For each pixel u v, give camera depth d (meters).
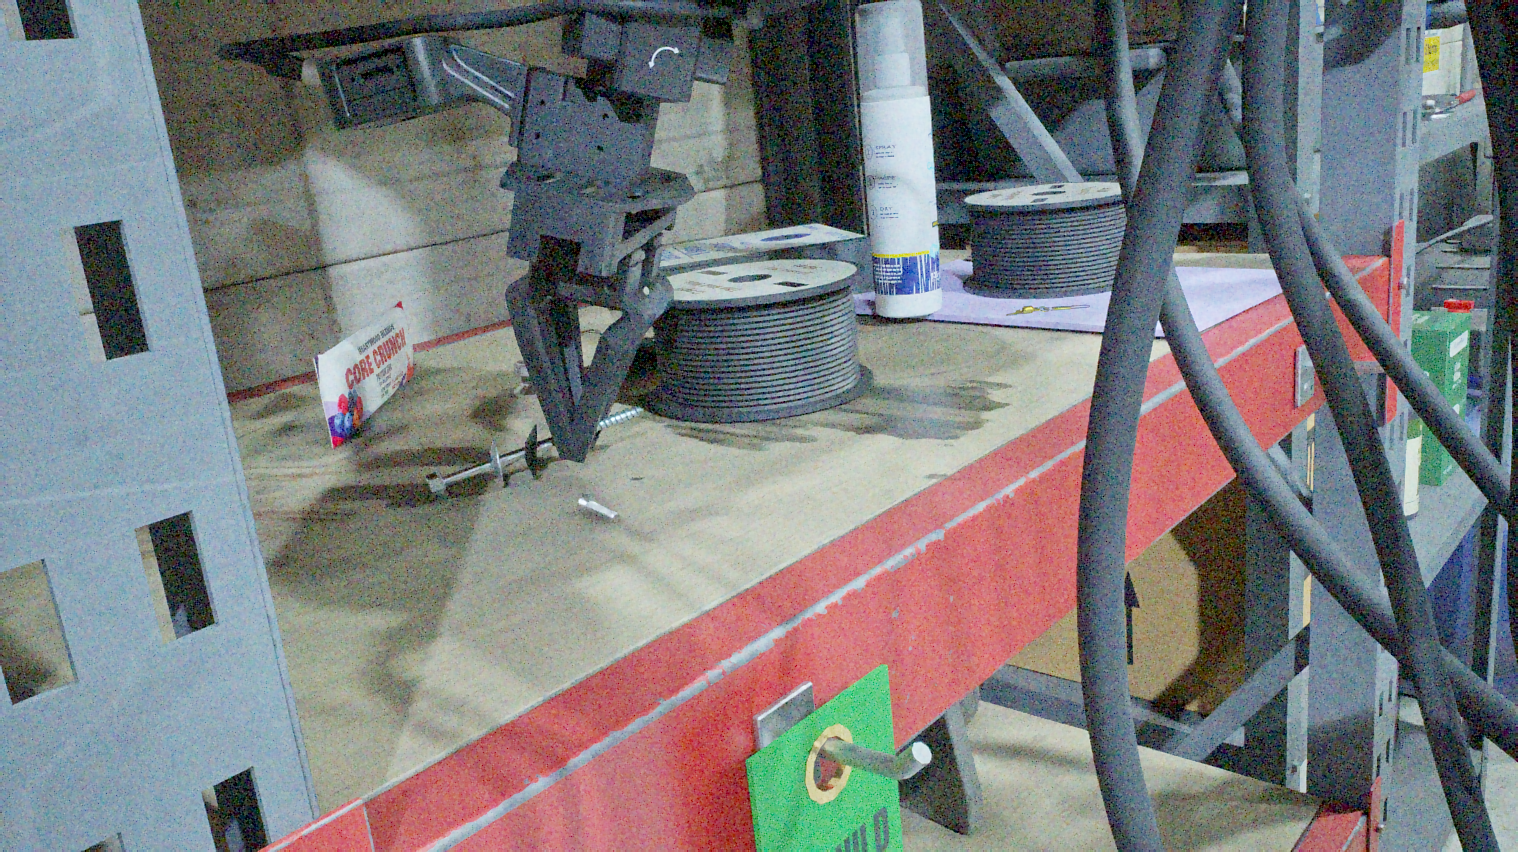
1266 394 0.623
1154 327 0.150
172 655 0.212
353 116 0.458
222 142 0.711
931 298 0.710
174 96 0.688
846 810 0.345
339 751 0.302
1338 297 0.195
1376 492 0.147
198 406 0.211
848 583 0.368
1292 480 0.878
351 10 0.763
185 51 0.690
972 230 0.762
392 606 0.387
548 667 0.335
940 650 0.407
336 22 0.757
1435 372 1.587
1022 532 0.442
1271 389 0.628
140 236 0.201
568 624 0.361
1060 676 1.231
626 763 0.300
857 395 0.570
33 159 0.188
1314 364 0.146
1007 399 0.545
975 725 1.048
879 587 0.376
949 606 0.408
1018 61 1.083
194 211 0.703
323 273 0.768
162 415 0.207
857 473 0.467
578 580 0.393
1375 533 0.150
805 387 0.558
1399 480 0.848
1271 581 1.021
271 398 0.701
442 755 0.296
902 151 0.684
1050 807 0.925
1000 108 0.943
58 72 0.190
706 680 0.320
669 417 0.574
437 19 0.455
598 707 0.309
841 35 1.060
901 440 0.502
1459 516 1.520
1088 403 0.525
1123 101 0.254
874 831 0.356
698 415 0.557
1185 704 1.148
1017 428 0.502
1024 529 0.443
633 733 0.301
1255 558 1.025
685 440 0.534
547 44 0.880
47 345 0.192
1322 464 0.840
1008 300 0.731
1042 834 0.894
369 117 0.455
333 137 0.763
